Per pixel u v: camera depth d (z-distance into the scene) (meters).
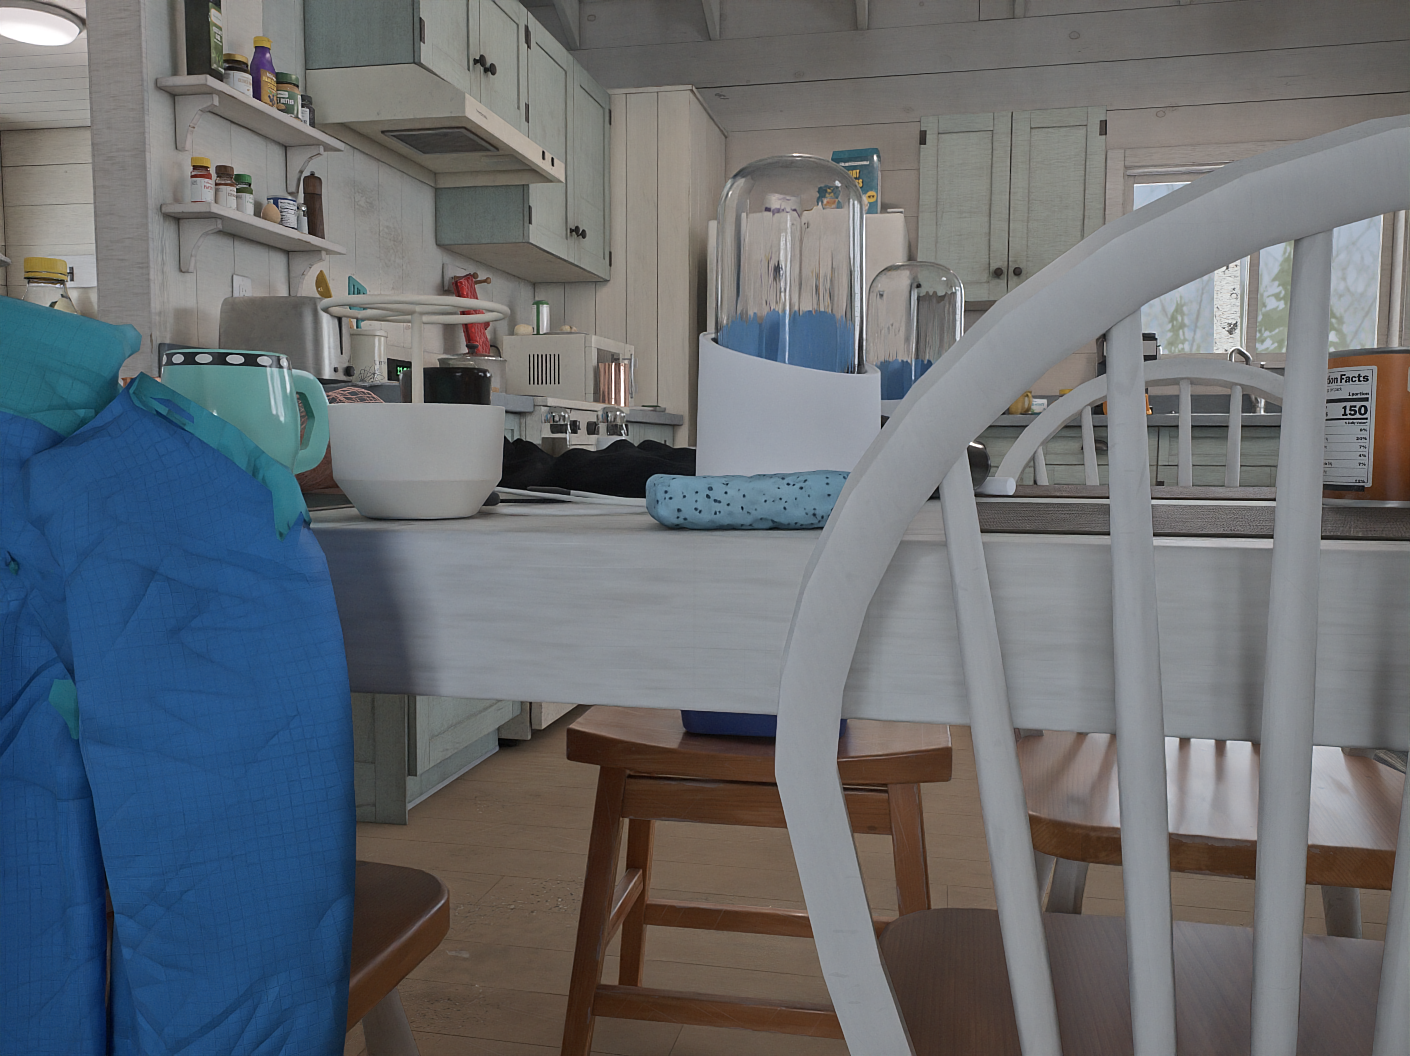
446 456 0.638
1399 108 4.620
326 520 0.649
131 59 2.439
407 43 2.965
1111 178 4.841
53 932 0.522
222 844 0.478
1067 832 1.067
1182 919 1.977
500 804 2.577
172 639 0.485
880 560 0.456
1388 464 0.843
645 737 1.393
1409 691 0.494
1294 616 0.418
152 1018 0.486
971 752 3.038
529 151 3.382
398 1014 0.895
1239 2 4.714
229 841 0.480
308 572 0.493
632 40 5.251
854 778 1.324
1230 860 1.028
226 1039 0.483
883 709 0.541
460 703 2.658
